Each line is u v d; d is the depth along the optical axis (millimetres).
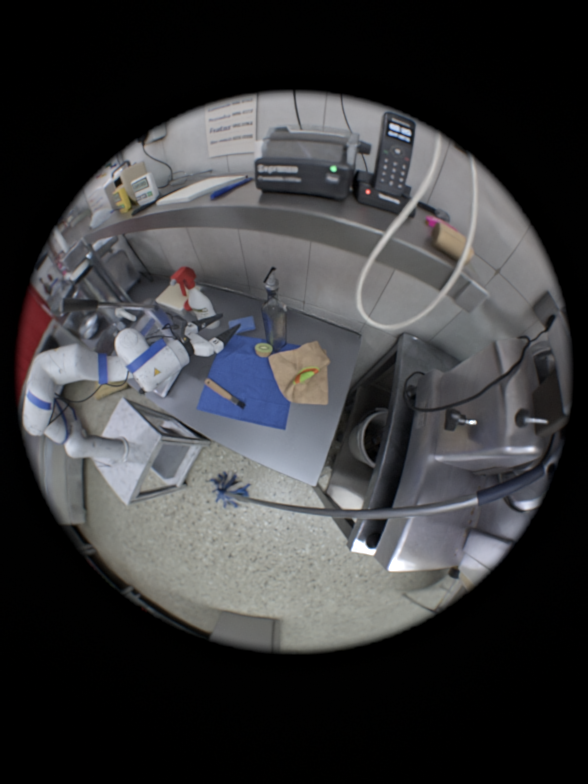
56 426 242
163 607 461
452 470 279
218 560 822
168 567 721
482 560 102
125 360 301
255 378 581
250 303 717
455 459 238
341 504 703
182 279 432
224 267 643
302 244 456
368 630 460
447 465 284
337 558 867
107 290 498
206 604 603
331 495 720
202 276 735
